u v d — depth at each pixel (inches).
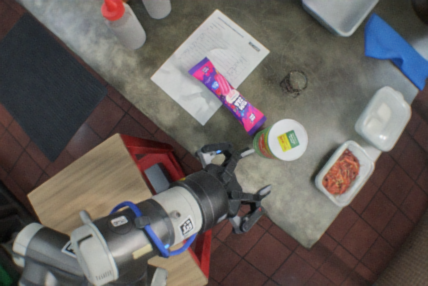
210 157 14.89
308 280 52.96
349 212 53.51
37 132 53.93
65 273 10.52
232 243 53.28
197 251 30.00
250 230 53.39
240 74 23.37
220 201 12.45
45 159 53.84
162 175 43.89
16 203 51.46
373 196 53.64
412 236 52.34
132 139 28.03
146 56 23.56
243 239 53.32
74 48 23.60
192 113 23.24
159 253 10.62
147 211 10.41
